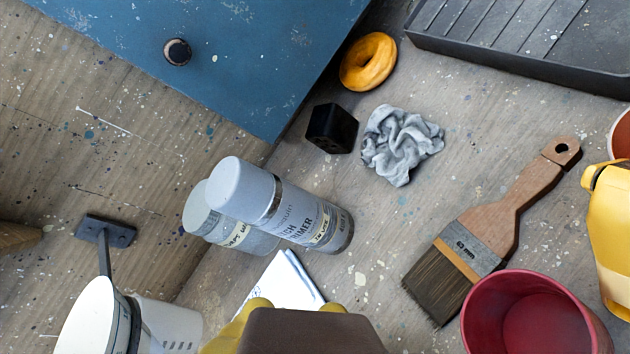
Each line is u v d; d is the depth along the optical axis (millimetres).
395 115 486
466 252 359
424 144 445
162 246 656
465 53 443
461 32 460
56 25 441
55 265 574
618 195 155
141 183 584
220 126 608
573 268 310
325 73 664
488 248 347
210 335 609
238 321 176
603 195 159
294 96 491
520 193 346
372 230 467
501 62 405
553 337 299
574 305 298
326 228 448
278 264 536
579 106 354
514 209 344
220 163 393
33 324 600
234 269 632
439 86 480
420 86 502
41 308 595
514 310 325
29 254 547
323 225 443
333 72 653
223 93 439
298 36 454
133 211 599
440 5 489
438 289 367
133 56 373
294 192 416
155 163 581
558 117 364
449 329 359
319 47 476
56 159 507
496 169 387
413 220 432
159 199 612
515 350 313
